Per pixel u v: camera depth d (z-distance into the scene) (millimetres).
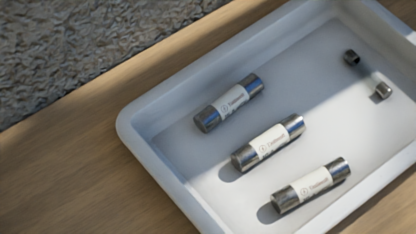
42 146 380
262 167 359
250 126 372
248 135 369
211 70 378
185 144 369
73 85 403
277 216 344
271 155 362
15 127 387
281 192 340
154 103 366
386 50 390
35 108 397
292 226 341
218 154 365
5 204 362
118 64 413
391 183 353
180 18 417
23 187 367
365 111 372
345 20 405
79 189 364
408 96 375
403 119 368
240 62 388
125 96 393
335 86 382
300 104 377
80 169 370
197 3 416
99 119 386
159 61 404
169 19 412
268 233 340
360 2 392
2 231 354
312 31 403
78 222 354
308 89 382
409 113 370
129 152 374
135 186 363
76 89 399
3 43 352
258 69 391
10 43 354
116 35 395
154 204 357
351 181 351
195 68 375
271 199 344
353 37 399
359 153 359
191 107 380
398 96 376
